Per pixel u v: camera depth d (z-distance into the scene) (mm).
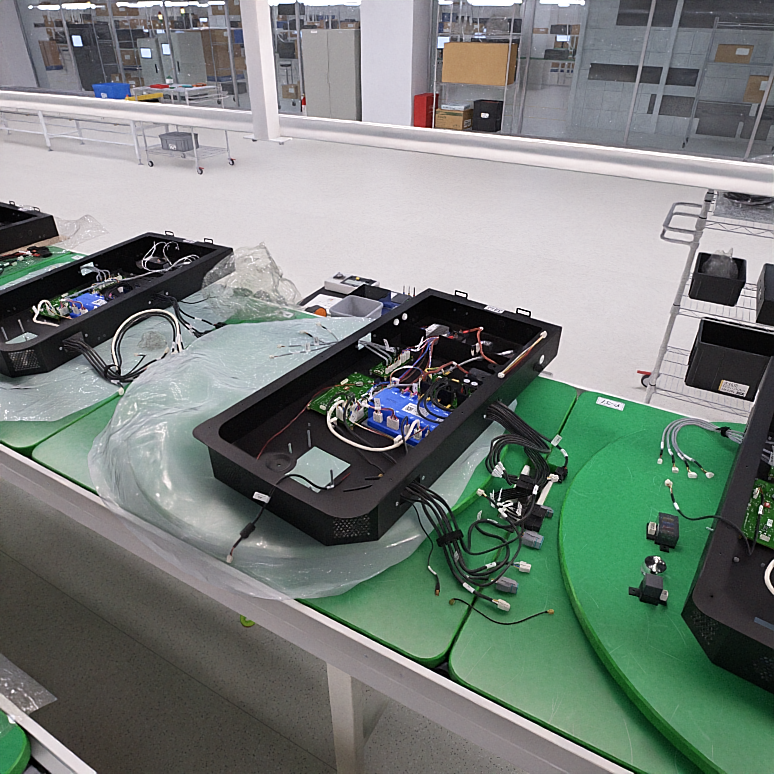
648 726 852
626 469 1274
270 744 1575
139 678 1729
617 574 1036
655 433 1382
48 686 1703
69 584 2011
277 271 4417
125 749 1559
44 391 1583
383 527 1096
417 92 9040
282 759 1543
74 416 1499
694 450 1329
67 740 1575
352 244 4927
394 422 1341
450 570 1094
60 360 1702
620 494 1208
